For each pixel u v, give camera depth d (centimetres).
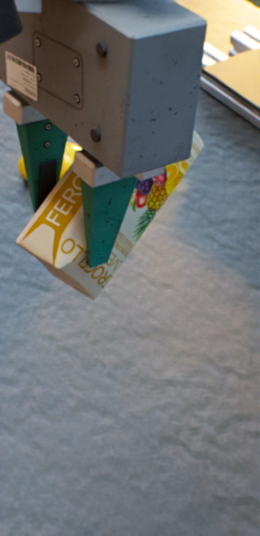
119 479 69.6
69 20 43.3
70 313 81.7
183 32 41.2
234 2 122.0
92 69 42.9
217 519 67.2
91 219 48.3
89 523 66.9
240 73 102.6
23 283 84.3
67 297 83.1
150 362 77.8
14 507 67.8
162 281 84.7
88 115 44.2
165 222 90.5
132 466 70.4
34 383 76.1
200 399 75.0
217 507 67.9
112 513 67.5
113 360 77.9
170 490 68.9
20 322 80.9
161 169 44.9
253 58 104.8
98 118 43.6
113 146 43.2
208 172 96.2
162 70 41.6
